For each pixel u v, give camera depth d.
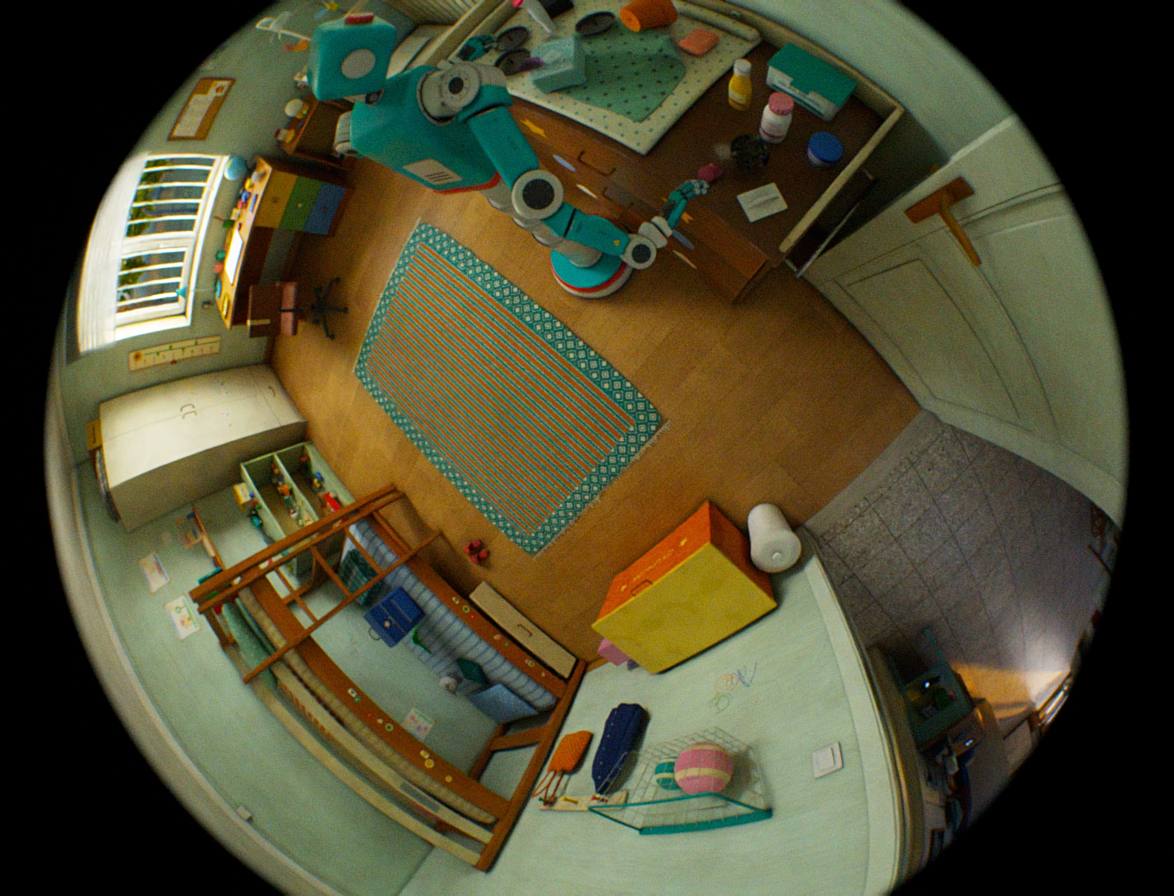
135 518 1.074
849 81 0.311
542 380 1.719
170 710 0.597
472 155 0.476
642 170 0.616
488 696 1.947
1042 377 0.316
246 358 2.297
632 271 1.409
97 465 0.723
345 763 1.327
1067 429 0.270
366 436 2.302
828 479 1.409
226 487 2.002
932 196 0.324
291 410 2.470
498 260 1.613
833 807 0.392
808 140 0.456
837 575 1.506
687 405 1.538
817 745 0.599
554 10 0.438
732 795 0.649
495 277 1.637
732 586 1.243
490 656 1.905
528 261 1.570
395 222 1.732
